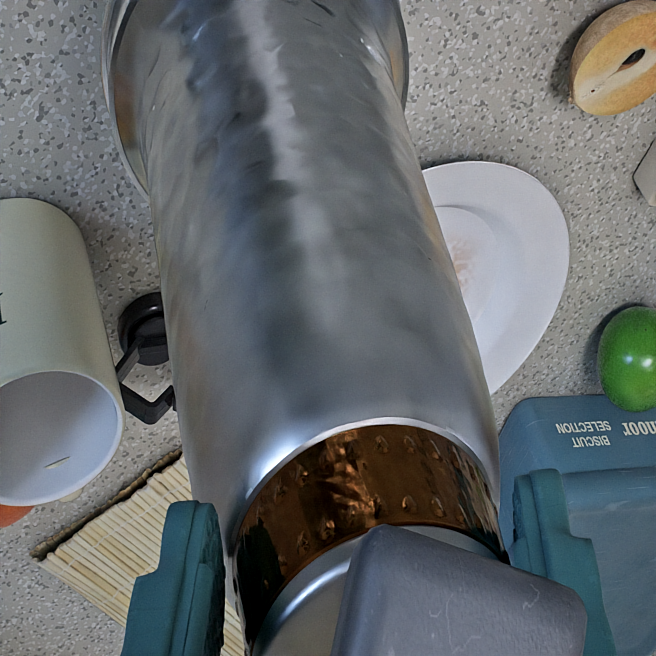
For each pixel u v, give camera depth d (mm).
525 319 756
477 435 297
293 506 276
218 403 303
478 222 704
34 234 573
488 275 738
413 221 335
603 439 841
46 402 611
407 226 331
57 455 594
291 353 293
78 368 534
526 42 637
